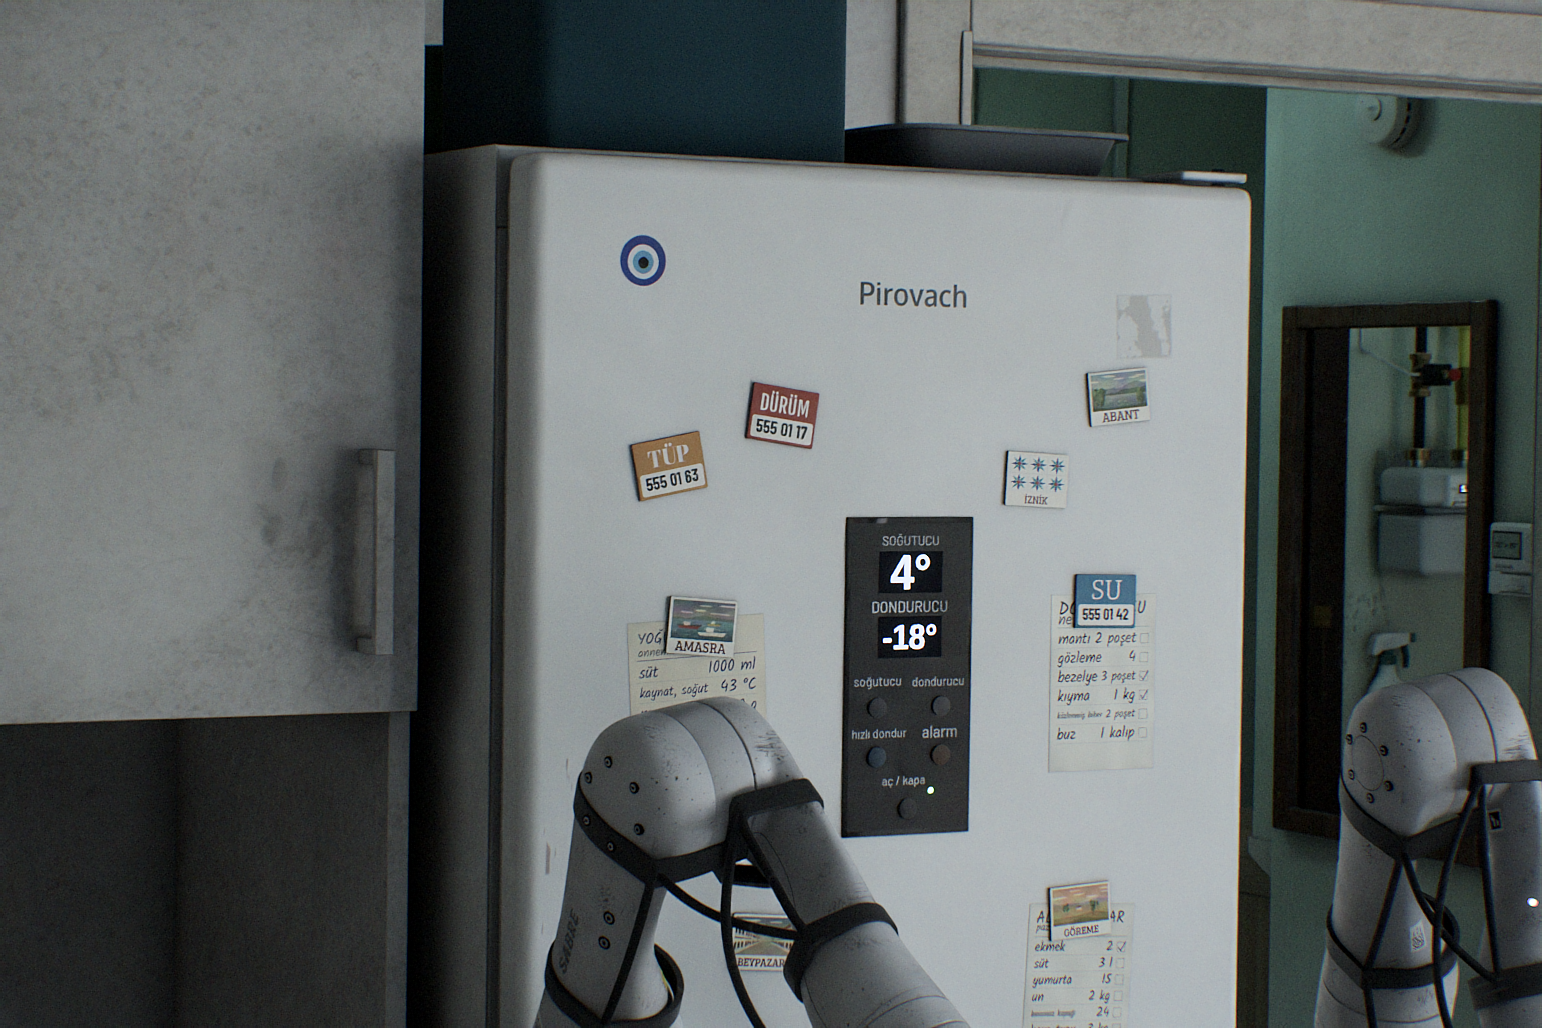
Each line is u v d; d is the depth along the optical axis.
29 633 2.542
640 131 2.780
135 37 2.565
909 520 2.750
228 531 2.613
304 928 2.873
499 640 2.662
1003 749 2.802
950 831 2.779
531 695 2.603
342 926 2.794
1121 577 2.847
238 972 3.022
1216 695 2.901
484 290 2.667
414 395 2.681
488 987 2.669
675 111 2.796
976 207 2.772
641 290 2.632
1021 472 2.798
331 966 2.816
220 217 2.601
